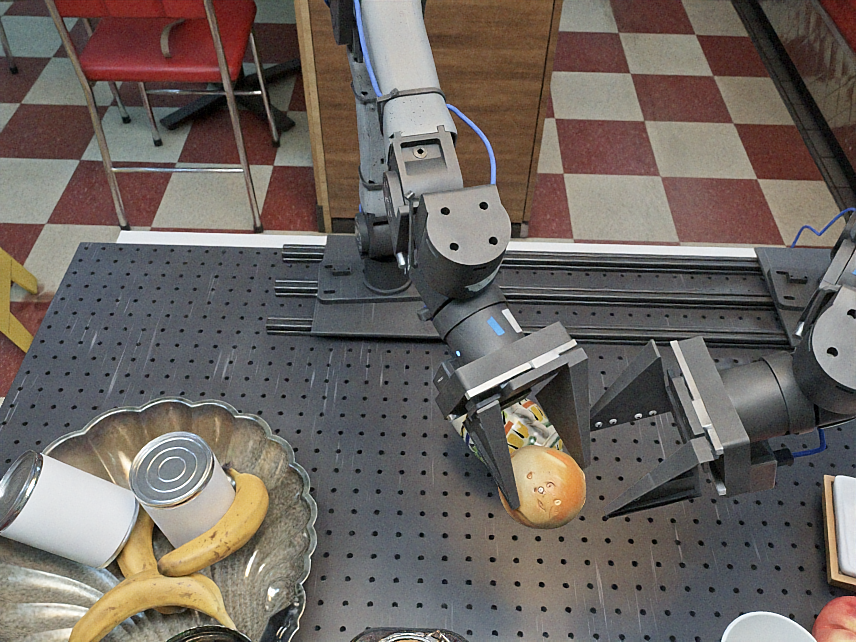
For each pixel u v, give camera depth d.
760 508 0.848
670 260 1.084
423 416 0.924
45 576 0.755
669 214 2.265
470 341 0.583
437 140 0.631
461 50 1.752
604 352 0.995
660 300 1.037
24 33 2.911
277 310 1.034
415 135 0.628
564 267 1.090
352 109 1.876
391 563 0.798
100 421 0.832
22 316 1.952
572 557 0.806
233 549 0.727
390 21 0.666
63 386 0.943
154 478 0.717
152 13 1.712
